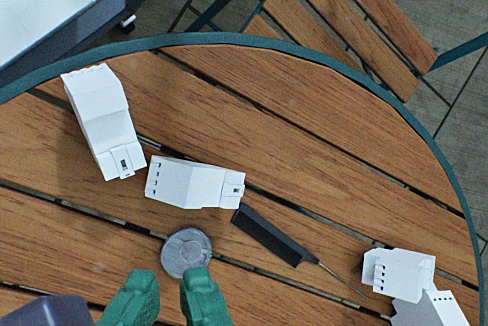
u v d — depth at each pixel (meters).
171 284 0.471
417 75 0.928
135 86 0.432
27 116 0.399
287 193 0.513
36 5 0.397
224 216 0.485
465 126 1.604
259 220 0.499
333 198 0.539
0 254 0.405
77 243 0.429
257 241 0.503
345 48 1.372
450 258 0.627
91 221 0.431
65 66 0.408
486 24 1.579
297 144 0.510
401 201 0.581
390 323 0.599
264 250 0.510
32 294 0.424
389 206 0.574
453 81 1.555
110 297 0.448
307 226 0.529
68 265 0.428
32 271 0.417
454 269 0.633
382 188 0.566
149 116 0.440
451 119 1.575
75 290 0.434
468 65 1.572
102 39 1.097
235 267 0.499
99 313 0.446
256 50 0.476
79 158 0.420
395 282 0.503
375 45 0.862
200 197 0.389
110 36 1.103
